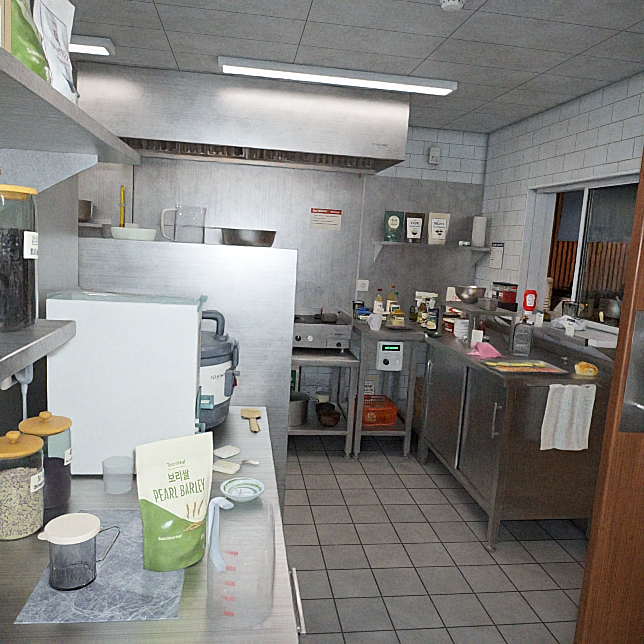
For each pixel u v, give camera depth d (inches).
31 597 33.53
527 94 123.50
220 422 64.77
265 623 32.79
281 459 76.45
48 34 33.89
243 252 71.52
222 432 63.96
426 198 168.46
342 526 112.03
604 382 103.55
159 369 49.82
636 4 75.82
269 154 155.03
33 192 25.74
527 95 124.30
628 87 106.80
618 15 79.73
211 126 124.68
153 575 36.53
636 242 55.16
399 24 88.65
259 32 96.01
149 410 50.23
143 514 36.53
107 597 34.03
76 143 35.93
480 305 129.94
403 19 86.55
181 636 31.27
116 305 48.39
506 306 142.53
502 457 103.23
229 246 71.15
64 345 48.21
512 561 102.97
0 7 21.79
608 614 60.83
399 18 86.27
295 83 125.83
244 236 73.15
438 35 92.24
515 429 102.91
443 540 108.99
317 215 164.50
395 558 101.72
